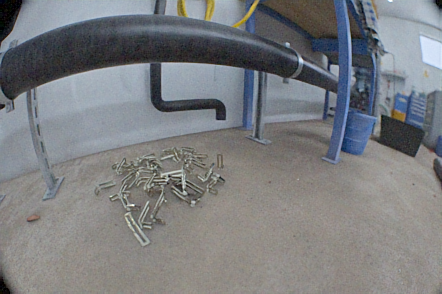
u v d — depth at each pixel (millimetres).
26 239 93
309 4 513
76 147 463
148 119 635
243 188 360
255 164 476
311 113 1440
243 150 581
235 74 809
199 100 637
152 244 203
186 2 496
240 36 297
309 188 356
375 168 451
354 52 720
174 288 143
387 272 110
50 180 246
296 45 1008
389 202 263
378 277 112
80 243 161
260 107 658
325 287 132
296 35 972
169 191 337
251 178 401
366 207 266
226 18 641
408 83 1857
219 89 789
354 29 590
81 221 205
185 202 306
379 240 174
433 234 106
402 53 1664
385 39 1914
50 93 312
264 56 358
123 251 178
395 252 135
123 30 166
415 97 1583
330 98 1657
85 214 225
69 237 161
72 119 420
